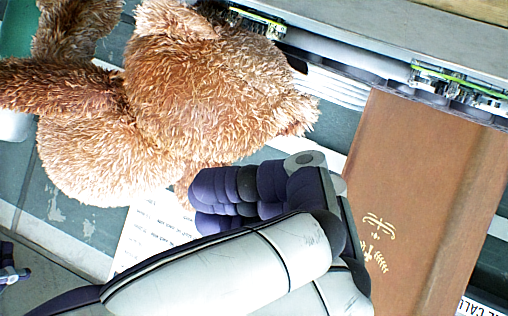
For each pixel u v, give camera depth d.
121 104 0.574
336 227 0.216
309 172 0.240
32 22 1.045
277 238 0.208
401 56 0.427
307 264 0.209
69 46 0.629
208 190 0.256
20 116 1.077
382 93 0.798
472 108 0.500
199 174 0.259
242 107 0.513
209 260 0.202
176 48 0.506
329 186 0.233
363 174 0.798
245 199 0.255
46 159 0.623
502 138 0.691
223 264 0.202
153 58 0.514
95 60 1.227
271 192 0.250
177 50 0.510
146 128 0.555
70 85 0.553
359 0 0.292
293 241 0.208
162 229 1.171
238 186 0.254
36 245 1.284
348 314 0.218
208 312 0.199
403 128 0.763
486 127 0.681
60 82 0.554
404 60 0.493
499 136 0.688
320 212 0.219
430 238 0.708
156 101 0.518
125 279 0.199
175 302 0.196
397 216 0.747
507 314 0.851
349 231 0.242
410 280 0.718
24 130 1.093
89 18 0.657
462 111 0.503
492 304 0.860
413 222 0.728
